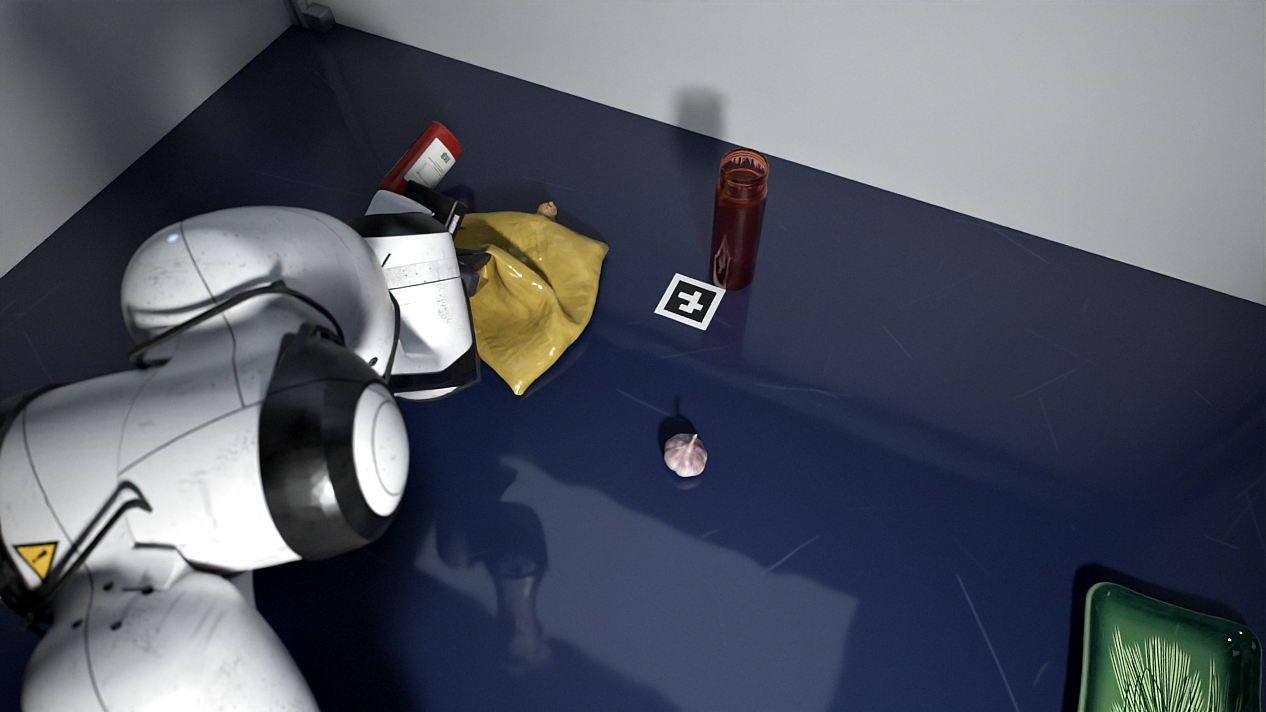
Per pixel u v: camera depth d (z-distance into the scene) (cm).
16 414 38.7
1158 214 113.3
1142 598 91.7
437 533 100.5
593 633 93.4
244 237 43.3
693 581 96.6
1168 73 98.2
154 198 133.6
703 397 110.5
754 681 90.2
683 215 129.2
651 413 109.3
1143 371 111.4
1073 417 107.7
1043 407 108.6
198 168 137.4
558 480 104.2
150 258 42.0
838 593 95.4
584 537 99.9
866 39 112.2
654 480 103.9
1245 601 94.0
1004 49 104.8
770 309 118.6
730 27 120.4
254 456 36.3
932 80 112.6
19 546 36.8
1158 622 91.8
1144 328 115.4
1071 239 122.9
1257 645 88.6
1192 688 88.0
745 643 92.5
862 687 89.6
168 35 135.9
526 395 111.3
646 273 122.8
